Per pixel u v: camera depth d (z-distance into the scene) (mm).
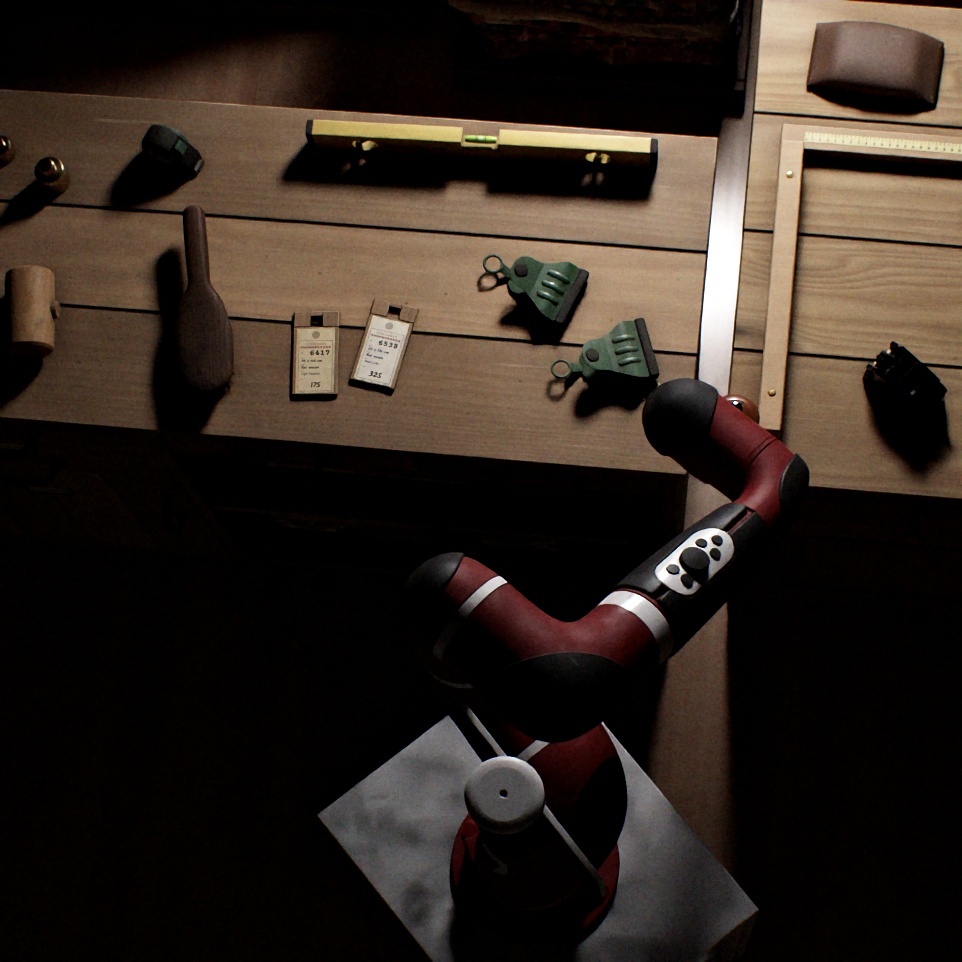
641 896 3131
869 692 3882
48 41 4303
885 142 3231
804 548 3549
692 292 3177
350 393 3175
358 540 3910
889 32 3256
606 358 3127
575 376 3158
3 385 3215
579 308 3183
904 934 3776
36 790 3942
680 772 3871
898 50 3245
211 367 3152
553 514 3581
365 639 3968
